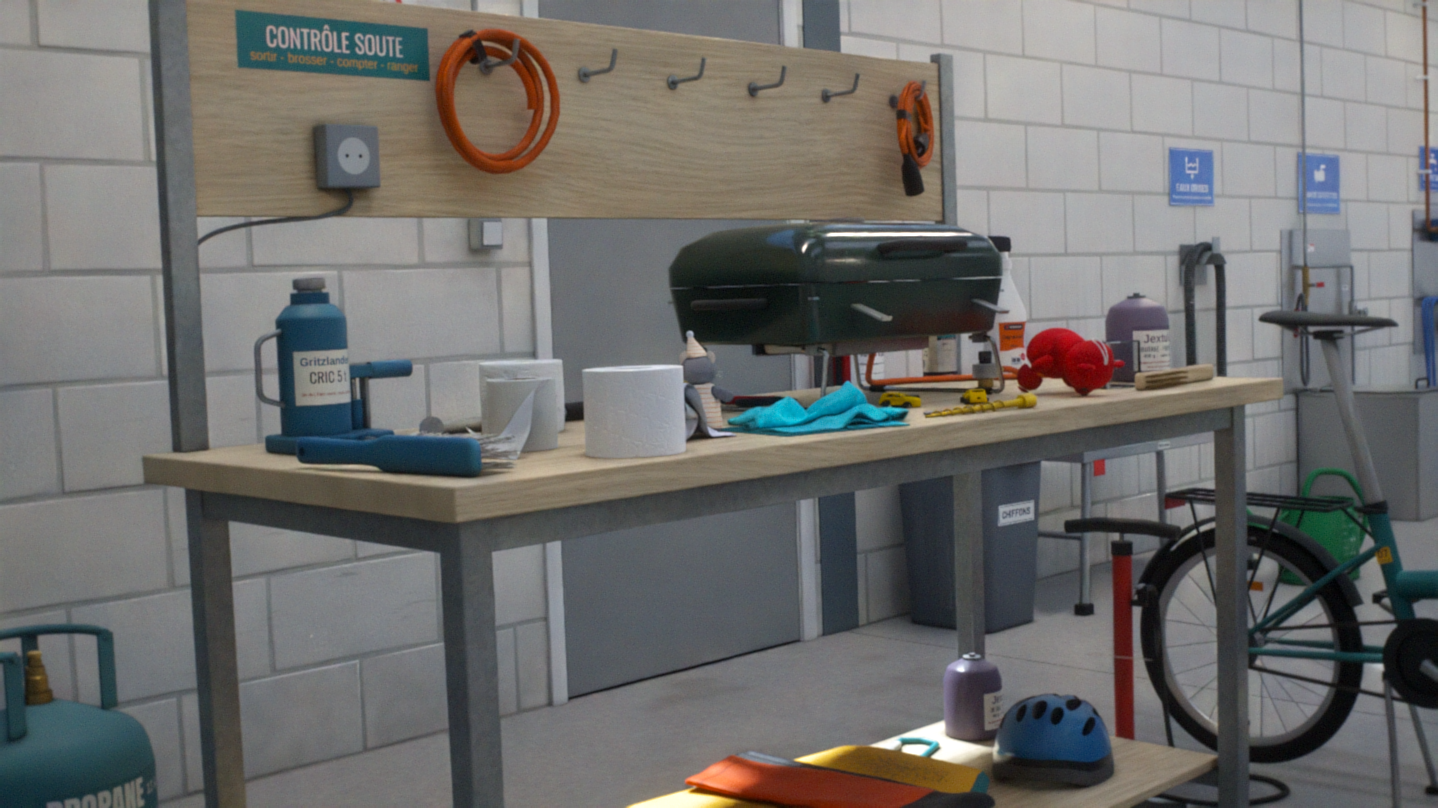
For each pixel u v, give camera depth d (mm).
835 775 2573
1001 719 3044
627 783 3515
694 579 4564
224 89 2118
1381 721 3761
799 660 4627
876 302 2381
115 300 3381
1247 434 6758
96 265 3351
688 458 1811
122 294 3391
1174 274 6322
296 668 3699
